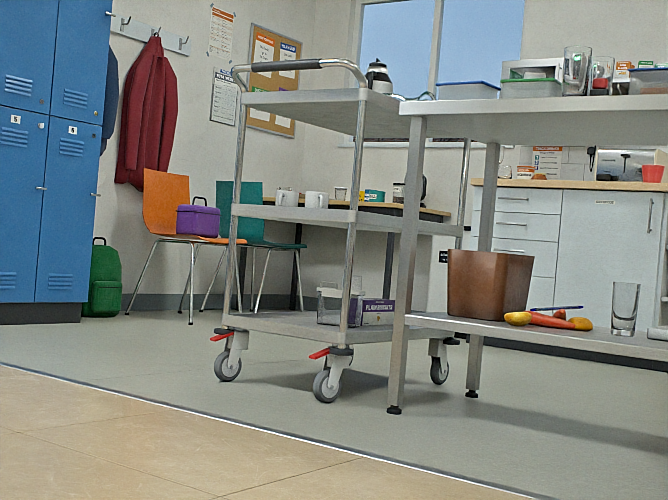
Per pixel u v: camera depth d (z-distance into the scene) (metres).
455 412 2.615
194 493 1.574
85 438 1.910
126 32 4.758
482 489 1.769
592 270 4.329
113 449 1.836
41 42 3.812
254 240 5.113
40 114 3.835
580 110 2.195
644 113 2.144
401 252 2.508
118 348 3.374
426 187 5.576
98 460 1.740
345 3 6.005
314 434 2.147
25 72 3.758
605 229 4.301
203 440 1.985
